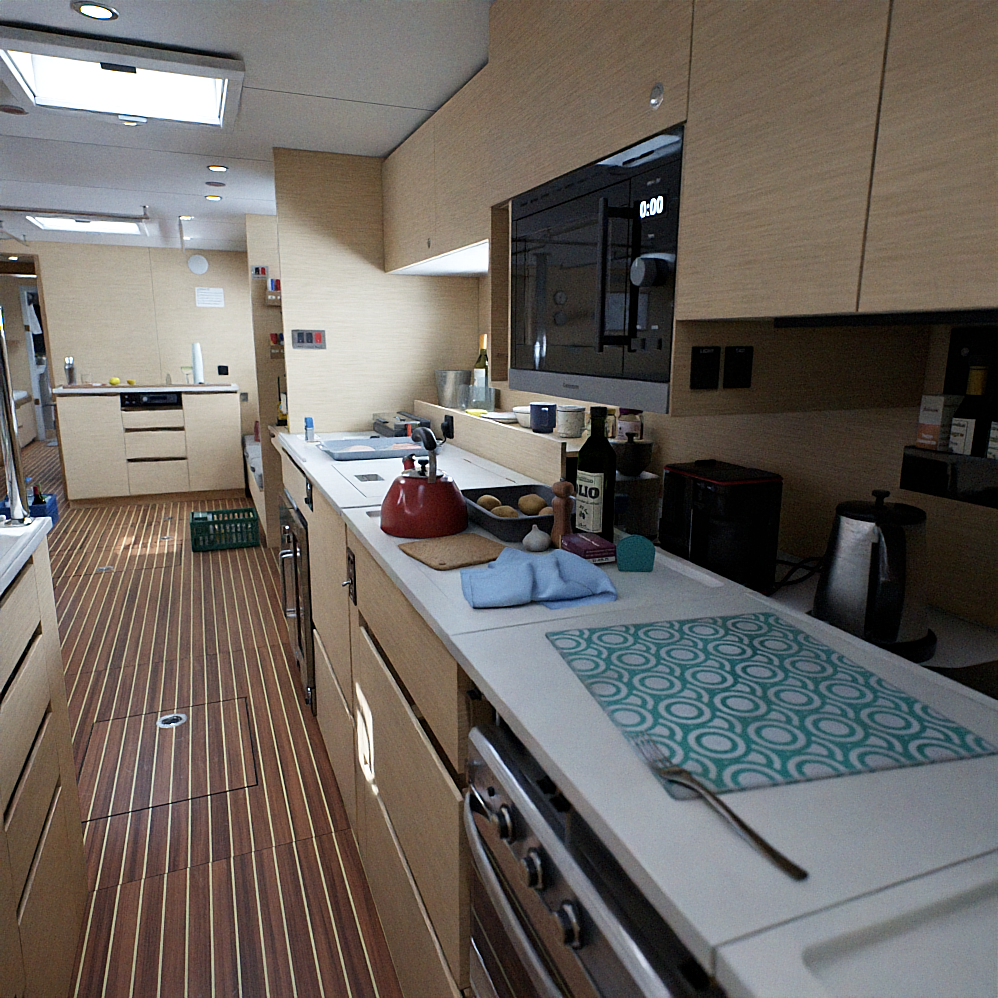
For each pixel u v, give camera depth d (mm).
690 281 1031
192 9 1650
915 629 1073
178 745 2439
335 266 2969
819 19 799
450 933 1126
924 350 1261
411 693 1248
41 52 1809
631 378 1185
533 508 1645
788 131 849
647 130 1101
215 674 2949
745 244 925
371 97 2226
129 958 1614
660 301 1097
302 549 2423
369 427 3146
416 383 3184
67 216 4306
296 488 2612
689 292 1035
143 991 1534
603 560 1336
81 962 1605
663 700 800
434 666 1101
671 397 1094
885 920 509
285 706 2694
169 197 3847
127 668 3004
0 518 1576
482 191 1987
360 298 3029
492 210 1682
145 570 4261
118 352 6008
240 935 1672
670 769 667
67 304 5818
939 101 681
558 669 882
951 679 882
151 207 4151
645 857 565
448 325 3187
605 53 1192
